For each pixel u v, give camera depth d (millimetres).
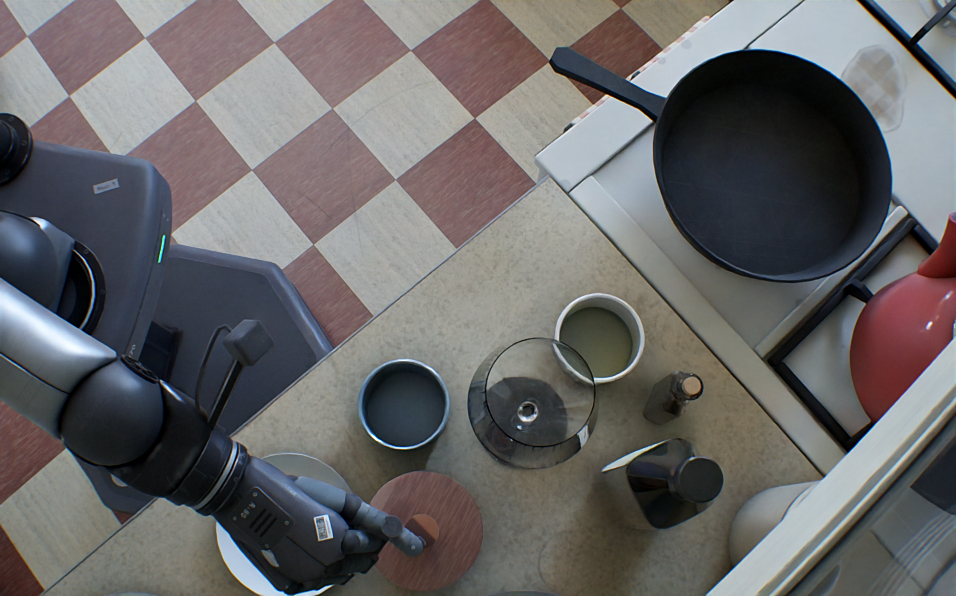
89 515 1707
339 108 1952
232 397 1529
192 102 1946
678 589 846
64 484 1720
